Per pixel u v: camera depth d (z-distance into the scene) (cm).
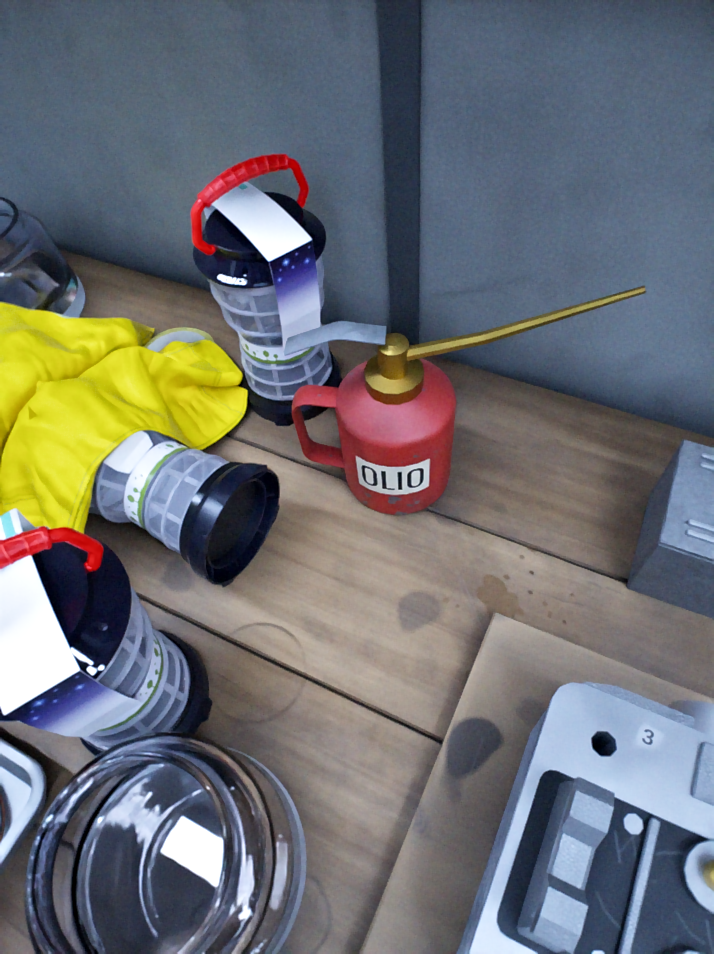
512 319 46.9
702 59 29.2
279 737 36.5
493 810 32.1
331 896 32.0
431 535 43.0
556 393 49.0
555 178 37.0
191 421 48.0
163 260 60.1
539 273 42.7
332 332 34.8
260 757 36.0
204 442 47.1
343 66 37.3
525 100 34.3
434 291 48.2
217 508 36.2
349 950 30.7
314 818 34.1
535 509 43.6
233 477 37.3
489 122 36.1
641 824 25.4
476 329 49.3
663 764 26.5
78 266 62.5
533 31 31.4
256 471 38.2
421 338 52.9
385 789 34.6
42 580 26.1
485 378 50.4
